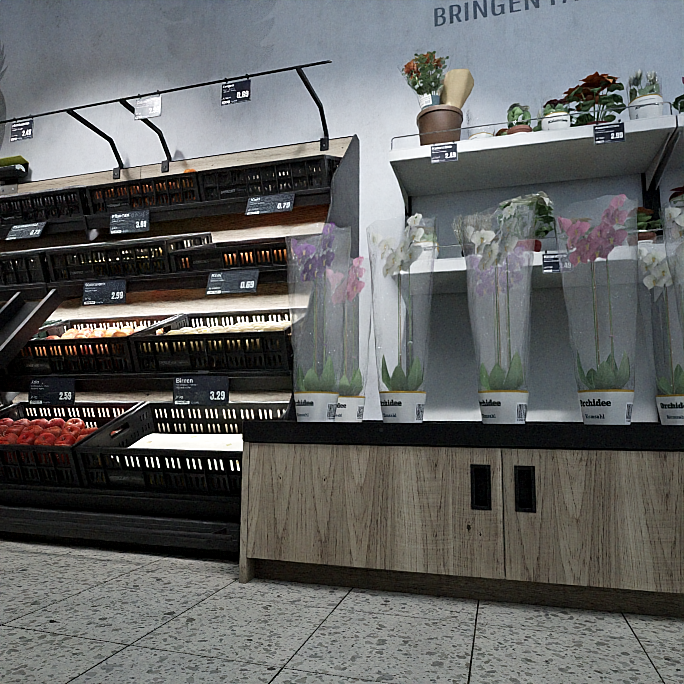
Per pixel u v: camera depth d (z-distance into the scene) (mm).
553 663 934
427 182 2445
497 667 919
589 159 2209
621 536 1151
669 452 1146
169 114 3163
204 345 1912
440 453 1277
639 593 1172
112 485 1725
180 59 3193
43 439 1891
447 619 1138
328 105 2881
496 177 2386
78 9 3474
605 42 2521
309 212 2561
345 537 1314
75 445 1736
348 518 1318
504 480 1231
